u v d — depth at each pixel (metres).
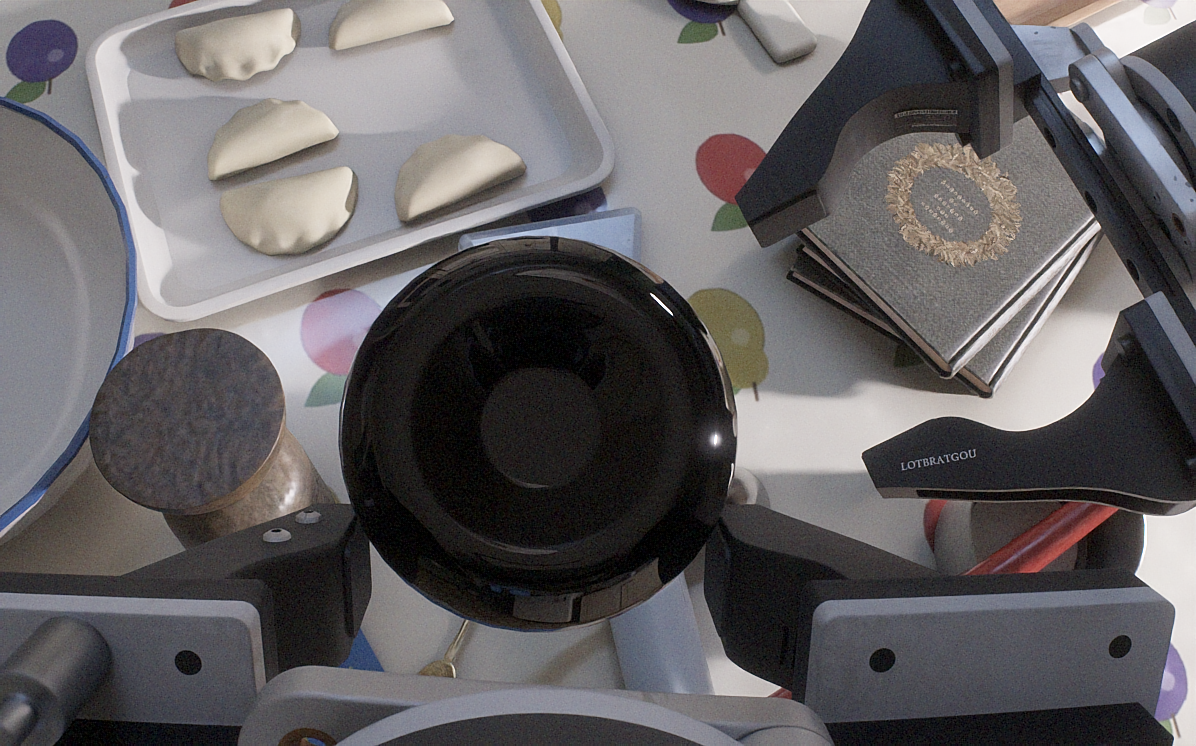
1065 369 0.567
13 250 0.525
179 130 0.575
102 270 0.509
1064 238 0.545
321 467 0.509
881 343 0.562
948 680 0.110
